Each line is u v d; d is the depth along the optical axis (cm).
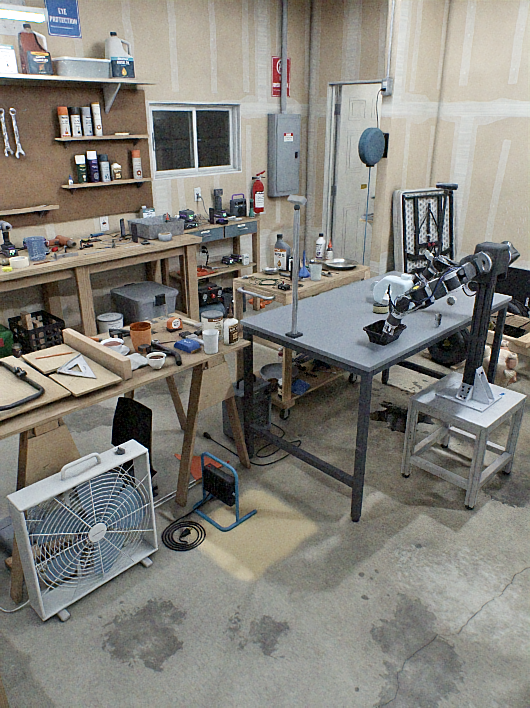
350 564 237.9
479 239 479.5
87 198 418.6
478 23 431.8
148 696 183.9
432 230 476.7
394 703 181.8
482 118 449.6
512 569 235.4
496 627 208.8
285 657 197.2
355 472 252.5
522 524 261.2
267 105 524.1
